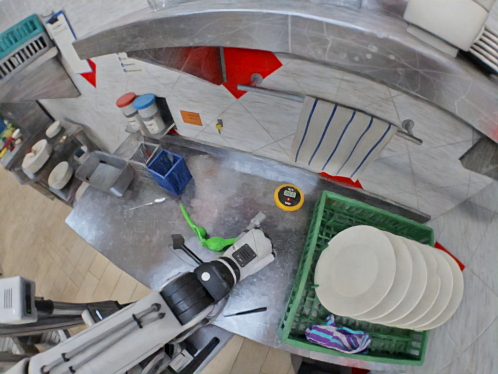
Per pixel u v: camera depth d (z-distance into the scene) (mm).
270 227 673
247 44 149
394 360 352
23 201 1736
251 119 614
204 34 149
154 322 200
